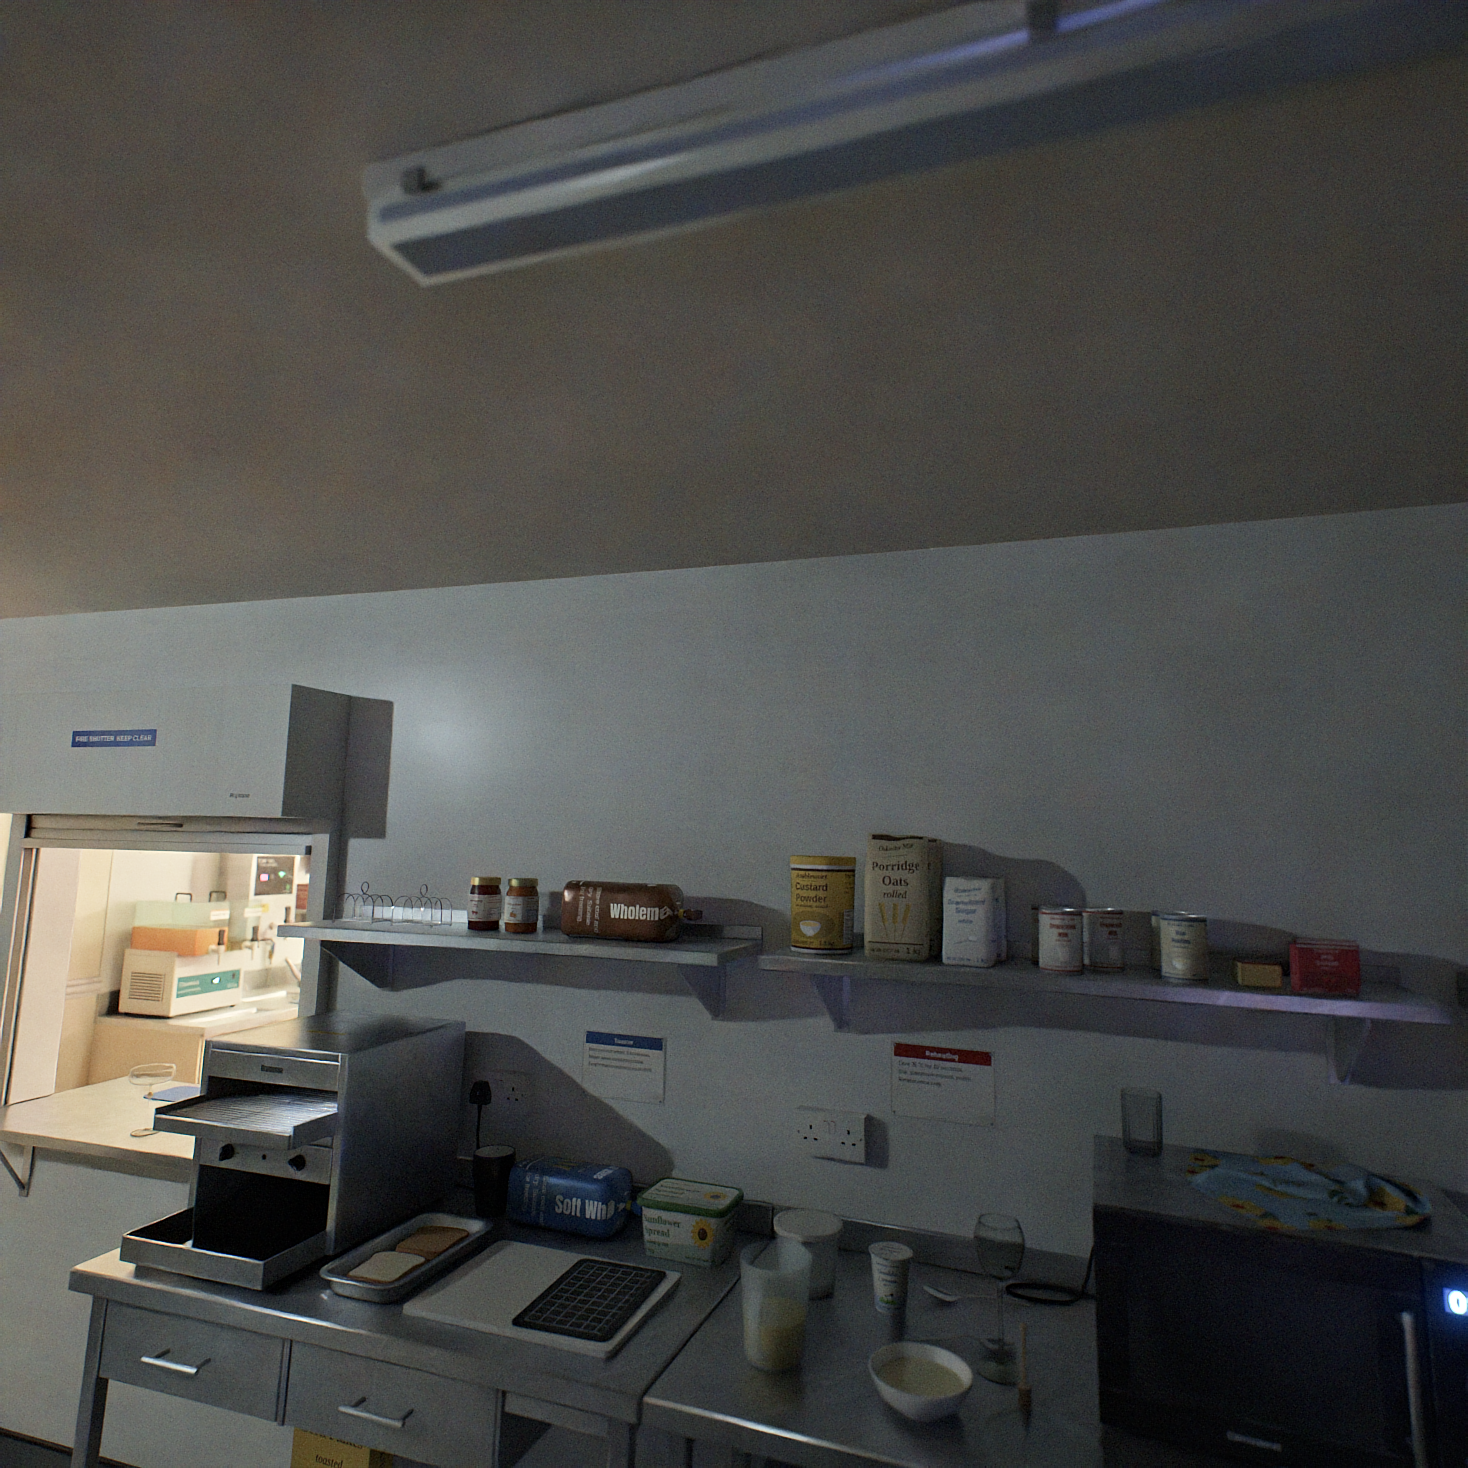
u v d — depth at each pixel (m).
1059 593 2.016
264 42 0.820
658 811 2.272
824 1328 1.678
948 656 2.080
